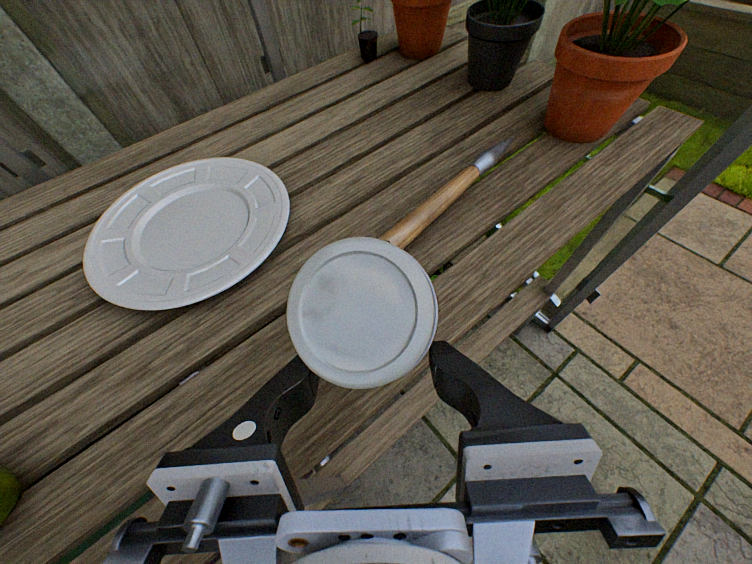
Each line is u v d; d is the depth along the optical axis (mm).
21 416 313
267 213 416
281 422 147
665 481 897
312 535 86
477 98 556
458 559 84
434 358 160
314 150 510
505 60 513
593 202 409
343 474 698
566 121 452
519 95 551
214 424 296
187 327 353
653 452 935
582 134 456
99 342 351
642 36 424
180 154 529
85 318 369
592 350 1105
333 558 77
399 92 585
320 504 673
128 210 440
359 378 142
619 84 386
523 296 899
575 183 429
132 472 280
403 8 574
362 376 142
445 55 647
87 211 468
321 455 278
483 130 506
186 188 460
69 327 364
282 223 400
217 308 364
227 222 425
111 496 271
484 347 828
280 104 605
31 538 260
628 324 1145
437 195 396
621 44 407
